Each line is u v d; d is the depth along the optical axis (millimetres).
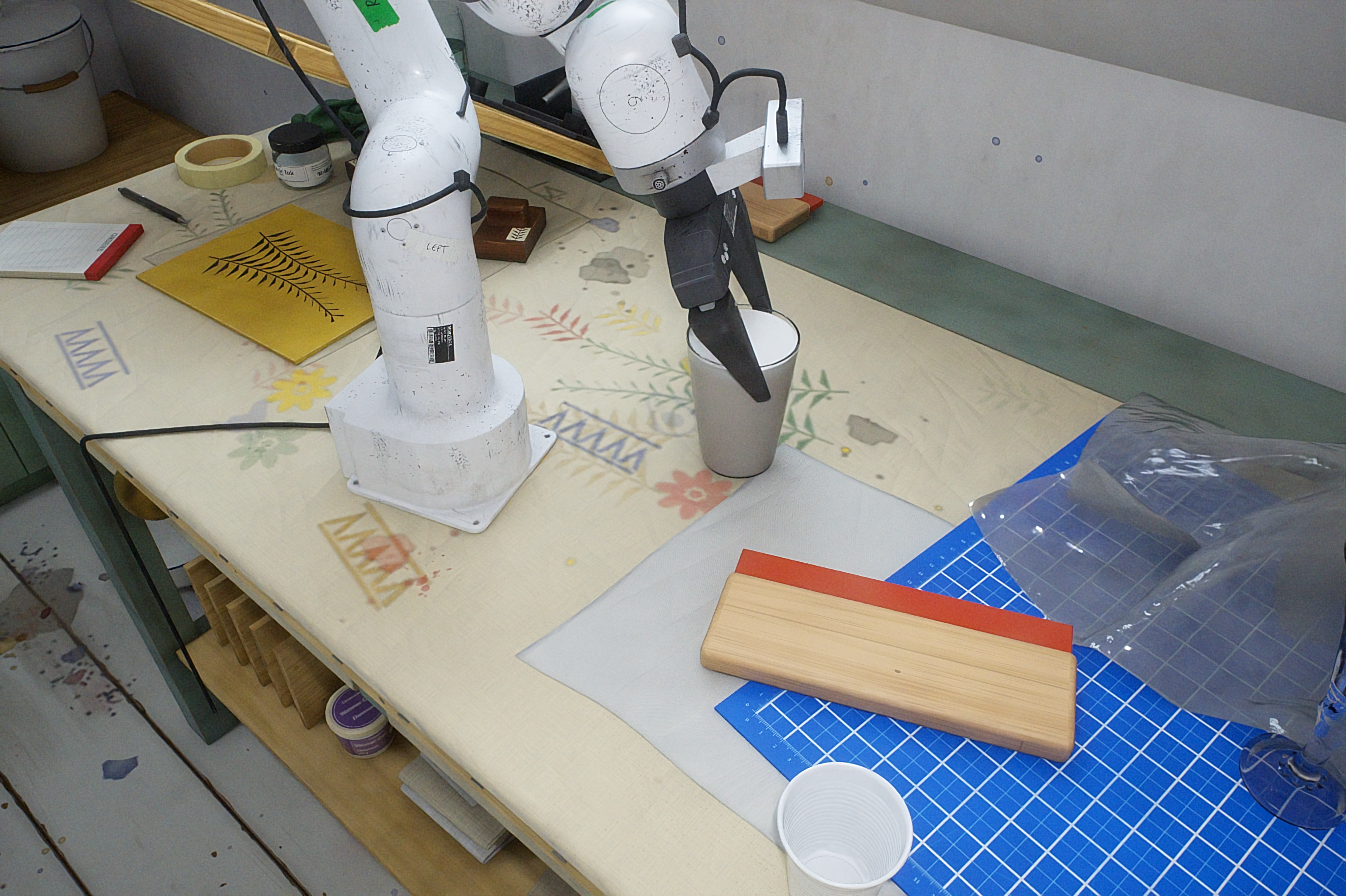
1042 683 653
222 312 1017
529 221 1118
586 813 614
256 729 1410
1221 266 972
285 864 1500
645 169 648
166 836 1533
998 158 1067
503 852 1276
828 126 1187
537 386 934
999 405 913
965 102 1060
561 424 893
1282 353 976
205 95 2209
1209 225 961
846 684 653
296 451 866
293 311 1018
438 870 1258
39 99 1965
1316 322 941
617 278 1076
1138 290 1039
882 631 684
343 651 710
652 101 618
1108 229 1028
